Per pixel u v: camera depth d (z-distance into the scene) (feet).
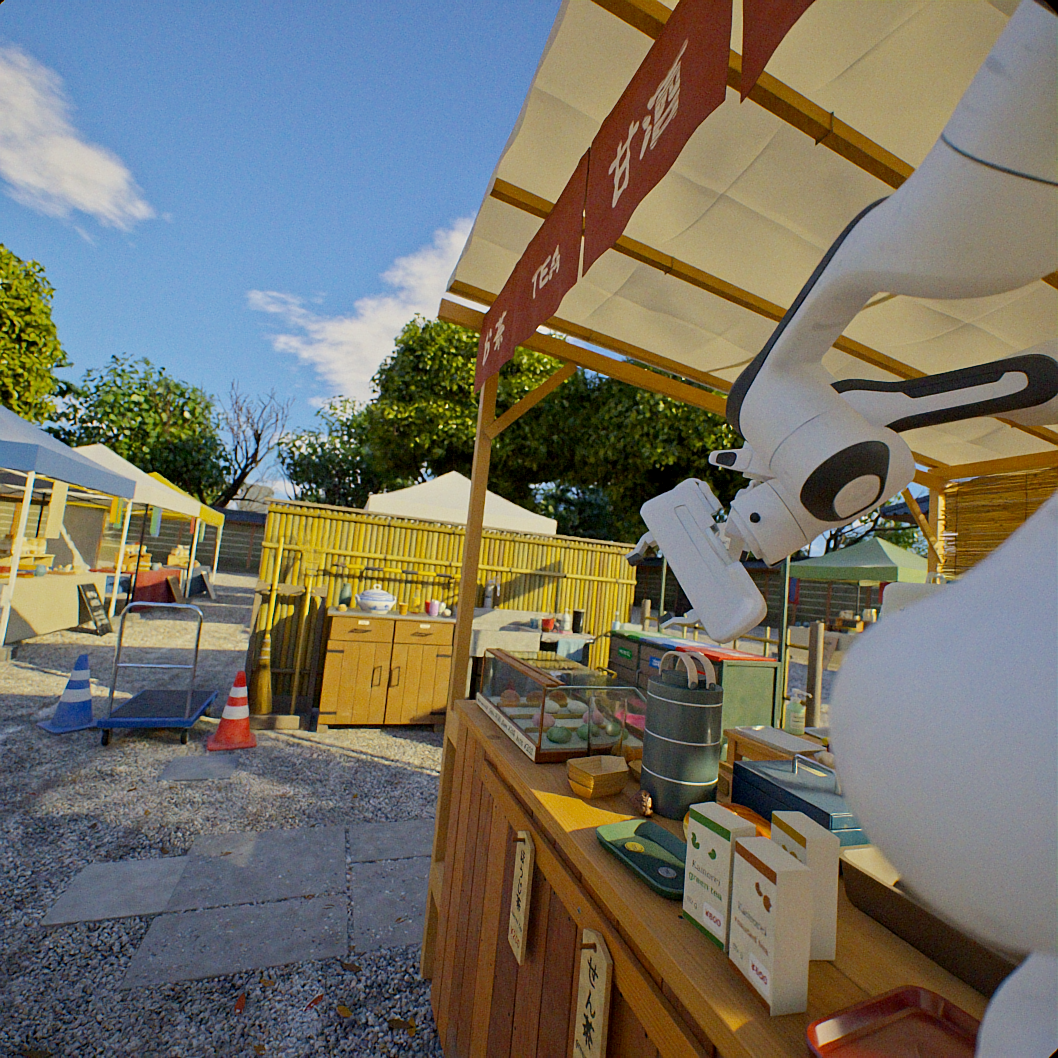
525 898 2.796
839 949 1.832
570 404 71.149
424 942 5.055
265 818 7.725
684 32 2.209
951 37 2.494
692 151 3.399
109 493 23.184
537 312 3.757
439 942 4.555
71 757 9.157
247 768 9.435
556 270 3.513
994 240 0.999
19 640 18.225
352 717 11.830
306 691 13.108
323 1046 4.271
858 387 2.112
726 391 6.799
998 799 0.410
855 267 1.296
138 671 15.507
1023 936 0.416
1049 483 6.781
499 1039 3.083
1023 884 0.401
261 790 8.588
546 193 4.090
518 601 15.232
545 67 3.075
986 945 1.649
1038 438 6.790
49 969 4.739
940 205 1.039
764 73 2.914
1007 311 4.423
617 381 68.656
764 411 1.718
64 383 92.801
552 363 73.481
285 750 10.460
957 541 7.708
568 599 15.811
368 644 12.036
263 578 12.895
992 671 0.440
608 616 16.248
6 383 51.964
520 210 4.323
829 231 3.848
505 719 3.981
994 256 1.018
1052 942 0.400
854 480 1.552
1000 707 0.424
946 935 1.766
